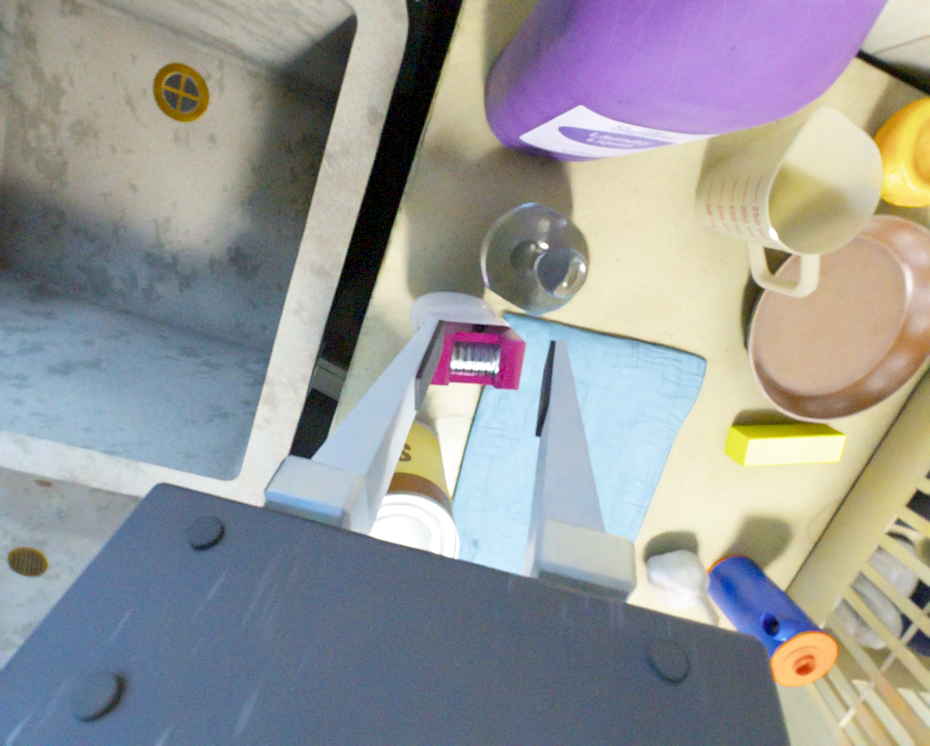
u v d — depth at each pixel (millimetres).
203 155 643
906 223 377
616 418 426
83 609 79
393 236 370
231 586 83
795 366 430
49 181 635
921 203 362
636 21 156
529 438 423
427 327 165
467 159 356
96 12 584
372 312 384
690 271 400
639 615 82
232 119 633
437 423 420
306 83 622
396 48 349
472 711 71
